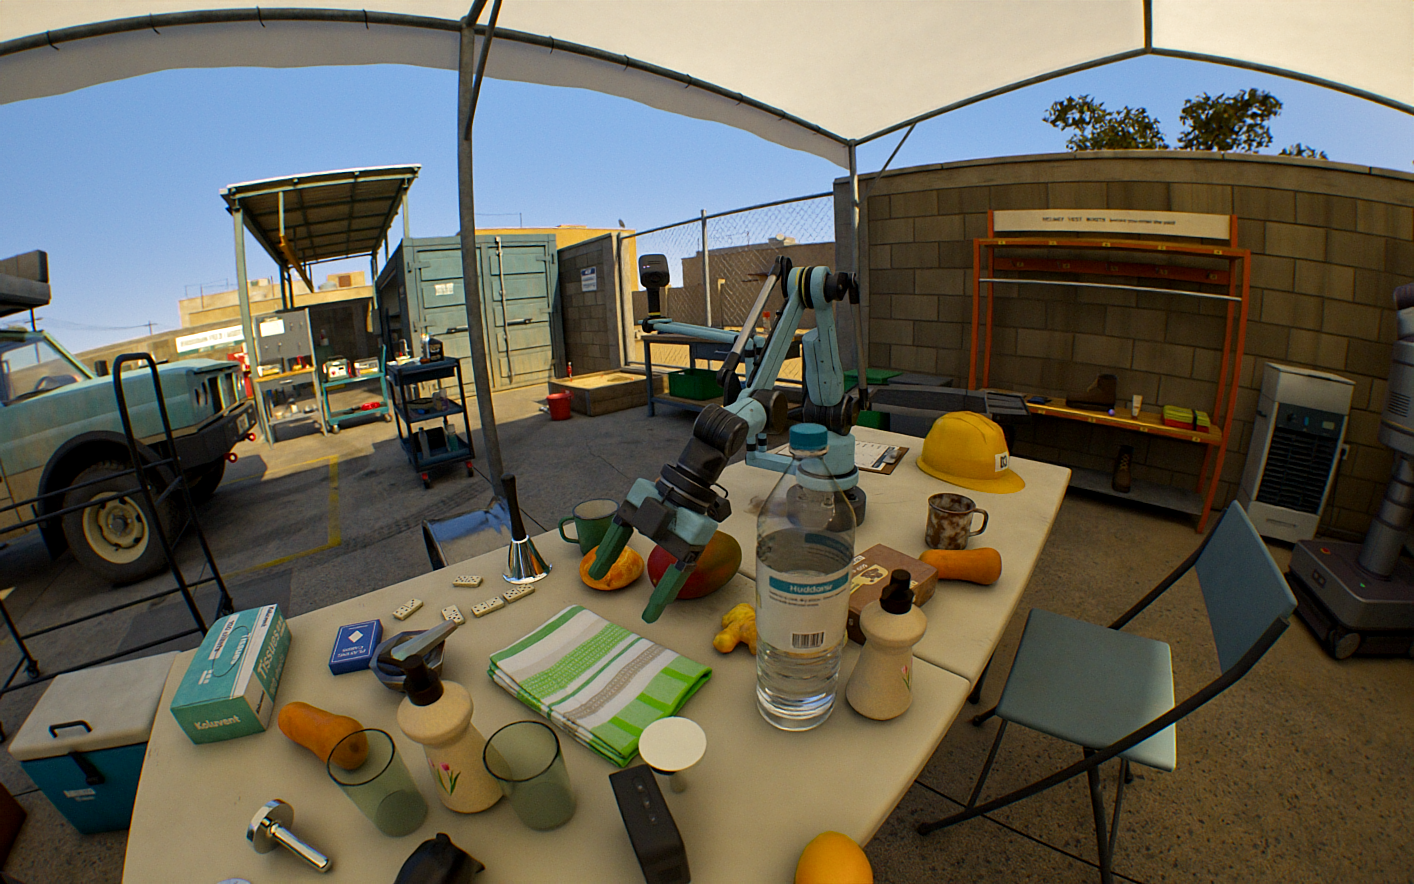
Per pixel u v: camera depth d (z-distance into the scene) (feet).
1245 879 1.248
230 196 12.173
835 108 8.729
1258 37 3.118
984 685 4.068
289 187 13.729
